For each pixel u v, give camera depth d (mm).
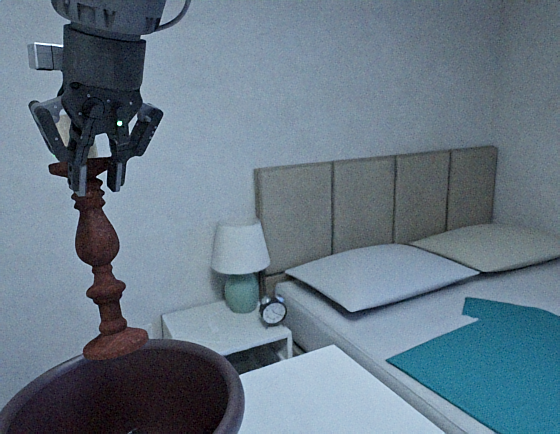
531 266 1923
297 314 1677
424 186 2165
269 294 1891
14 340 1547
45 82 1434
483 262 1773
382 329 1429
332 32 1864
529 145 2230
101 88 403
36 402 560
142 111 473
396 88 2073
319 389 778
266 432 679
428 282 1609
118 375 649
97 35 385
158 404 661
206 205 1766
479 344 1309
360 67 1961
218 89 1694
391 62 2031
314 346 1585
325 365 850
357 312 1554
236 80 1719
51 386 584
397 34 2014
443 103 2224
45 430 566
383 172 2033
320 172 1883
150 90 1584
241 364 1910
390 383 1206
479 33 2238
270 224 1822
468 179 2292
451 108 2255
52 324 1594
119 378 650
